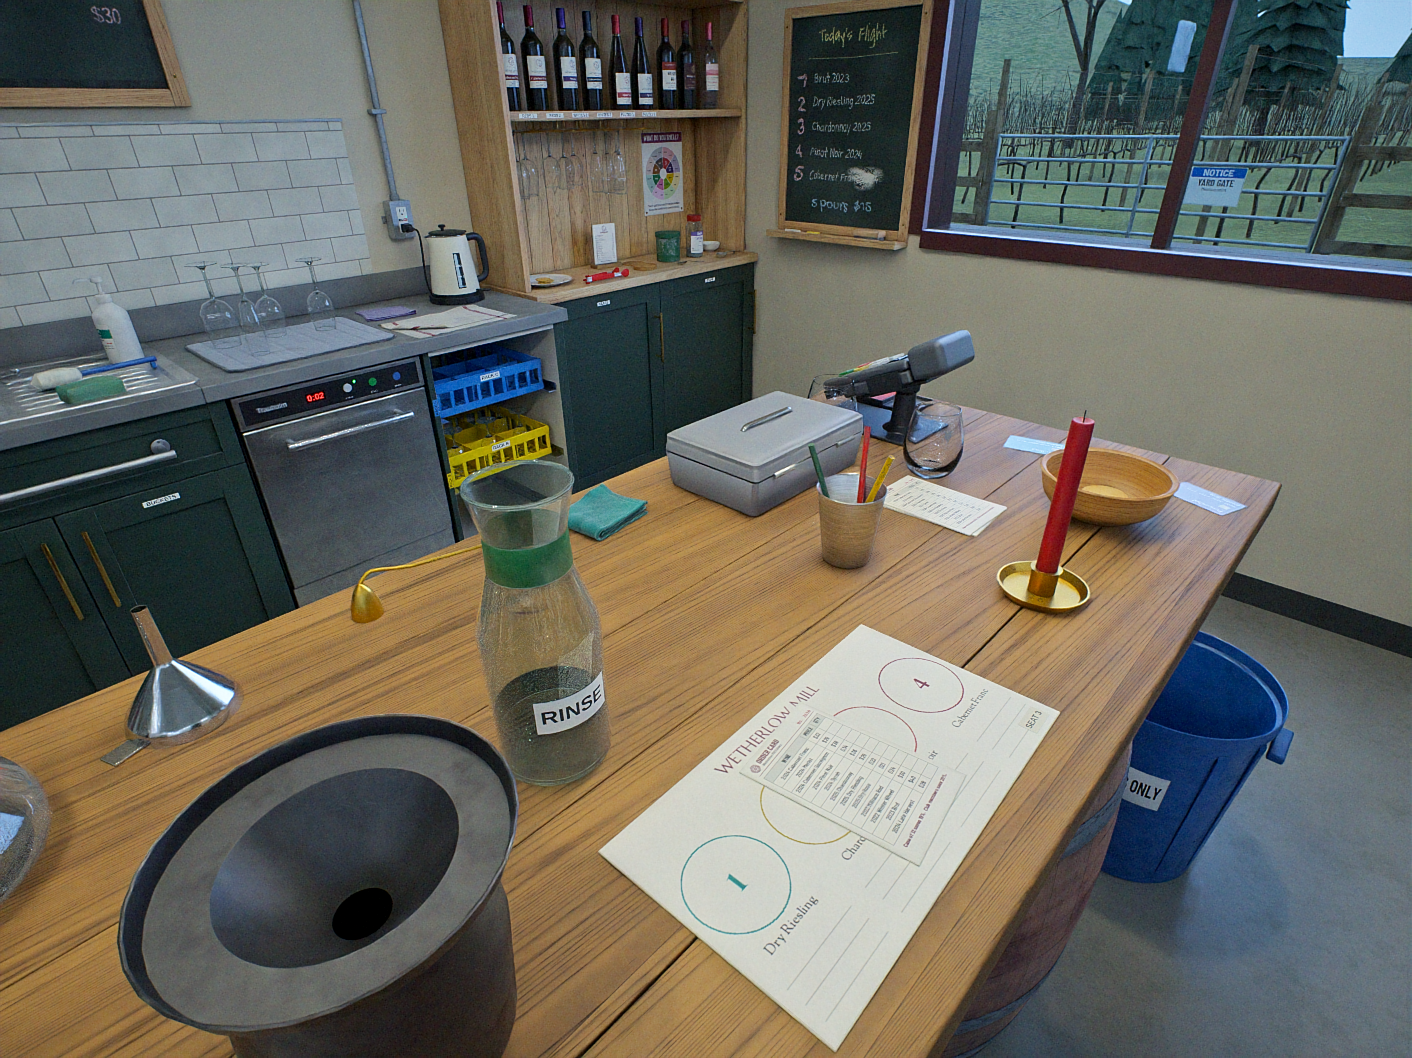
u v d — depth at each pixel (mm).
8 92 1770
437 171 2579
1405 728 2001
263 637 766
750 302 3447
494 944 384
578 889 512
